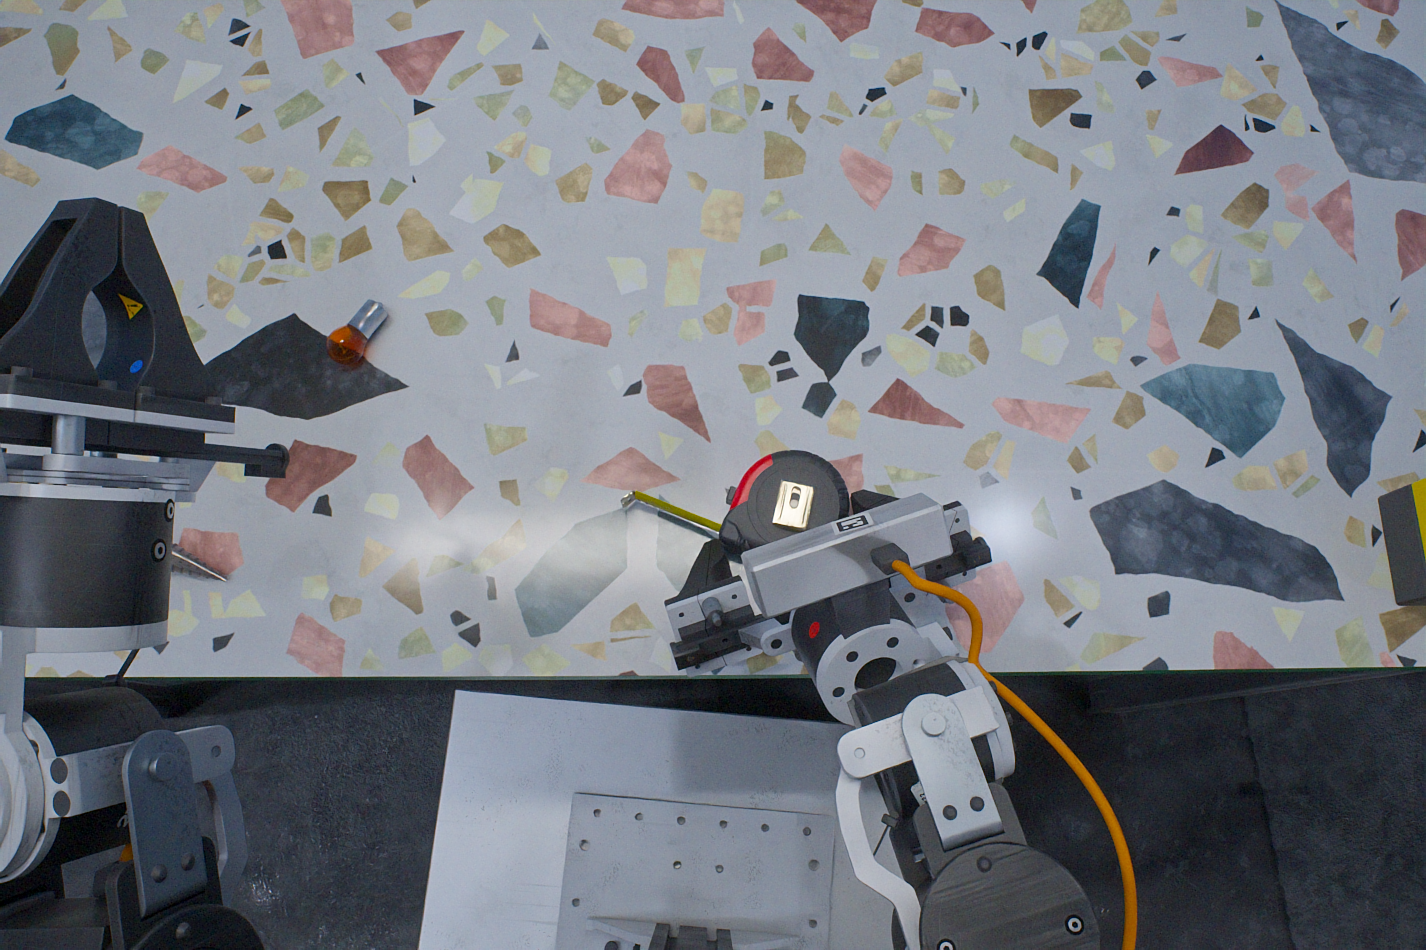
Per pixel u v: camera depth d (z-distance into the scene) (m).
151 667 0.596
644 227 0.675
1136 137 0.699
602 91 0.702
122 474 0.348
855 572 0.452
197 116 0.693
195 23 0.712
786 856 0.844
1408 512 0.604
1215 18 0.725
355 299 0.659
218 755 0.368
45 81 0.698
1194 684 1.047
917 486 0.632
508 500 0.626
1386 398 0.651
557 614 0.608
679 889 0.836
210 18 0.713
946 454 0.638
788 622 0.538
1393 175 0.694
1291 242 0.679
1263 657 0.607
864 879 0.396
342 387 0.643
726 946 0.748
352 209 0.676
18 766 0.314
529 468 0.631
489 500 0.626
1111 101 0.706
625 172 0.686
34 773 0.316
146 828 0.328
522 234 0.673
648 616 0.609
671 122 0.696
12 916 0.353
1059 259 0.674
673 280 0.666
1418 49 0.720
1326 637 0.611
